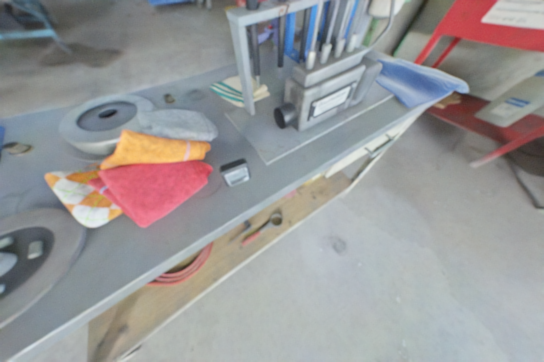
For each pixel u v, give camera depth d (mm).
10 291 270
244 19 315
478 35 1116
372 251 1073
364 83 438
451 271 1021
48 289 270
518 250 1087
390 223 1167
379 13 432
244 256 881
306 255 1061
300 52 453
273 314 913
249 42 619
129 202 300
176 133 366
